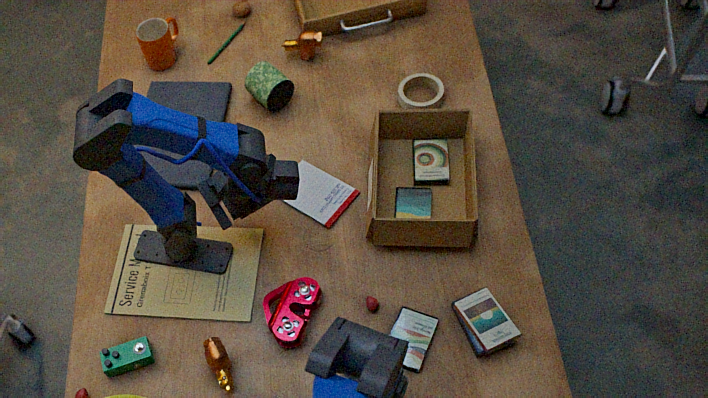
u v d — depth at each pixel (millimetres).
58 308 2316
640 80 2125
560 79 2421
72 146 2652
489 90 1439
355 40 1569
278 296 1275
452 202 1323
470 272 1251
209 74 1594
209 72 1597
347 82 1513
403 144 1406
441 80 1472
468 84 1455
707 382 1864
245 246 1349
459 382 1160
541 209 2192
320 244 1331
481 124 1401
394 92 1478
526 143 2318
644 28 2466
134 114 990
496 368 1161
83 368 1289
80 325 1334
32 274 2399
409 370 1181
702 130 2231
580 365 1941
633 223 2118
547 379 1138
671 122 2265
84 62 2864
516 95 2419
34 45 2967
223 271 1320
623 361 1927
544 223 2167
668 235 2081
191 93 1547
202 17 1689
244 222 1384
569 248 2114
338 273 1295
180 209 1208
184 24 1688
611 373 1917
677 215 2106
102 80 1643
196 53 1633
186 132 1028
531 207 2201
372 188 1277
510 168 1341
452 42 1518
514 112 2386
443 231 1230
